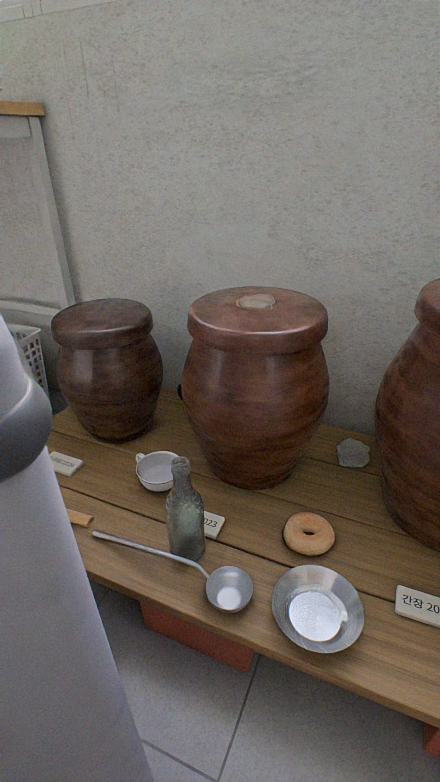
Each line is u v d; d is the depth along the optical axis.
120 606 0.734
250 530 0.722
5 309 1.276
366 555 0.674
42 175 0.923
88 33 0.780
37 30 0.814
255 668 0.643
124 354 0.811
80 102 0.855
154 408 0.943
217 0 0.674
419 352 0.572
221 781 0.524
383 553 0.676
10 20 0.826
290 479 0.829
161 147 0.835
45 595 0.213
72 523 0.740
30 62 0.853
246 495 0.794
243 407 0.651
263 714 0.589
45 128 0.917
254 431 0.666
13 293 1.226
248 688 0.618
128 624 0.706
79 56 0.808
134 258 0.995
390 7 0.594
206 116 0.772
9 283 1.211
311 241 0.811
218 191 0.834
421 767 0.531
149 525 0.735
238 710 0.594
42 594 0.211
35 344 1.140
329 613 0.588
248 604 0.606
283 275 0.868
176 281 0.980
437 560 0.662
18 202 1.050
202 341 0.648
